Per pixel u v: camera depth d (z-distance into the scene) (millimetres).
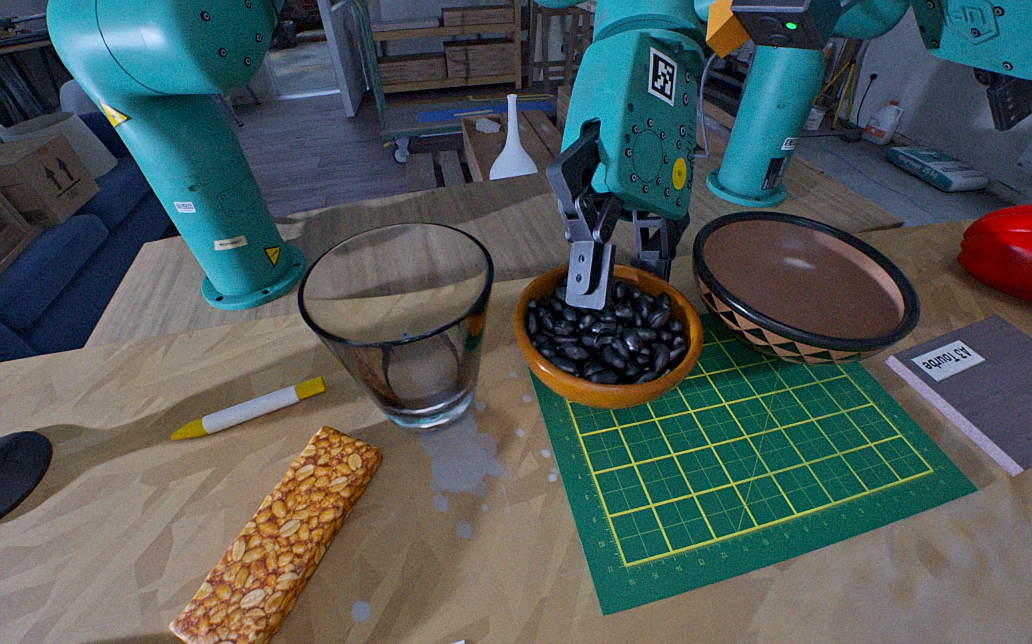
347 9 3193
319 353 307
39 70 3033
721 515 216
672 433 253
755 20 208
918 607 183
